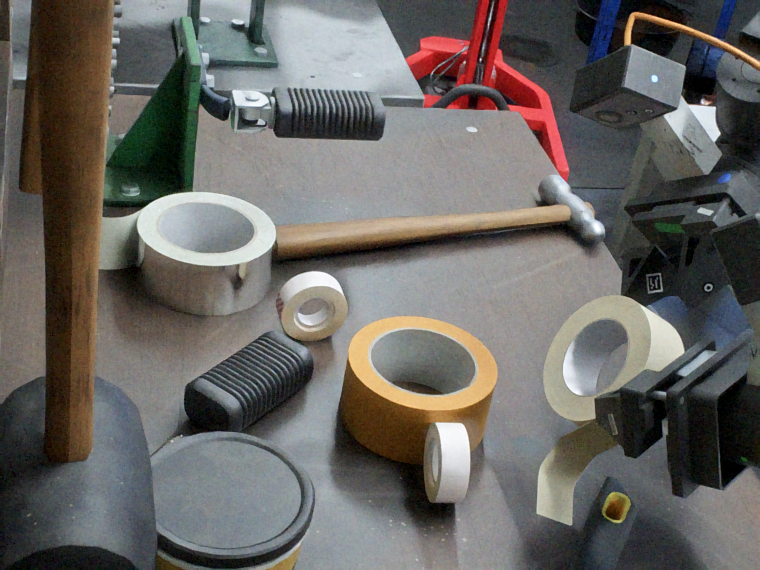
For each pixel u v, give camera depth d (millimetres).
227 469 743
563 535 850
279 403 919
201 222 1053
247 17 1528
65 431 415
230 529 703
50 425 416
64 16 332
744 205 833
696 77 3292
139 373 924
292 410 915
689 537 868
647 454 934
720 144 892
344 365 968
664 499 896
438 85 3511
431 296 1065
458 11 3995
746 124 853
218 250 1069
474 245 1145
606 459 922
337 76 1427
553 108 3495
